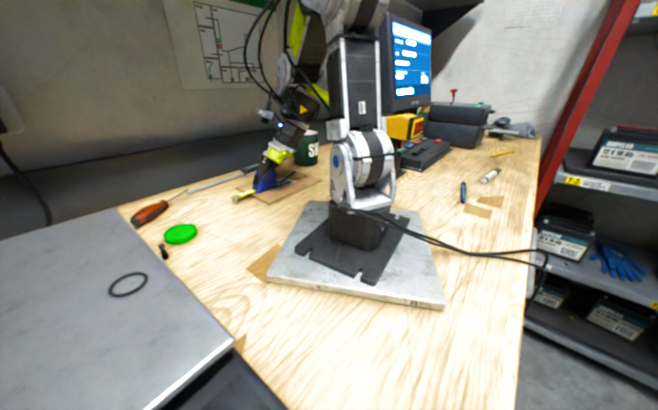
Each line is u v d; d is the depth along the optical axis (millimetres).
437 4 1173
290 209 506
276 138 524
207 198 545
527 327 1167
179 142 592
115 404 144
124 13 452
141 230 431
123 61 471
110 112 479
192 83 573
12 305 203
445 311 292
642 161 844
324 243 368
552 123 1194
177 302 208
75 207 457
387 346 253
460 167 759
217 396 173
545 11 1082
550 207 1141
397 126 595
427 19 1301
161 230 432
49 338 178
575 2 1022
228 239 412
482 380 226
